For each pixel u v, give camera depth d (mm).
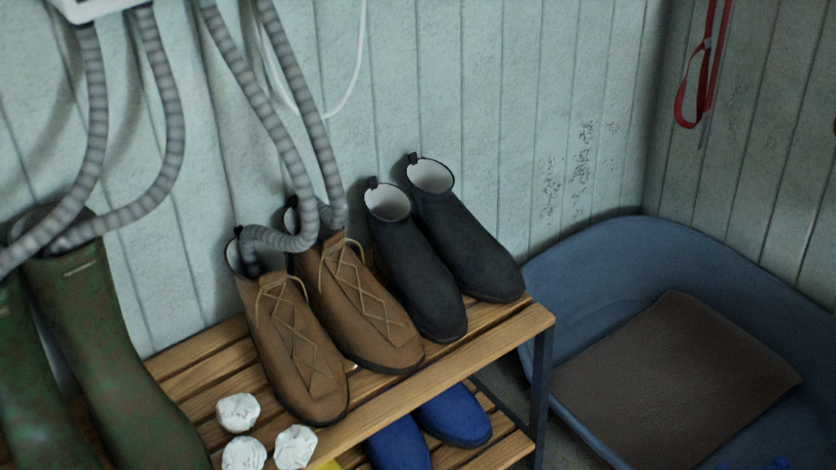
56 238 1293
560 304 2242
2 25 1223
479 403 1930
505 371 2188
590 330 2249
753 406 2050
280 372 1538
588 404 2072
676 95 1989
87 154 1237
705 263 2205
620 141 2200
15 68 1262
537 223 2173
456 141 1861
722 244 2165
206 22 1325
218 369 1639
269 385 1623
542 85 1928
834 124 1691
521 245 2181
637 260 2289
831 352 2005
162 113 1432
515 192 2062
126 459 1435
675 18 2049
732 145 2069
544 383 1809
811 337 2040
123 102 1384
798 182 1965
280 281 1563
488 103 1859
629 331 2223
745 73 1958
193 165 1516
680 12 2030
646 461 1955
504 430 1946
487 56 1788
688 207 2262
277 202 1665
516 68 1854
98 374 1439
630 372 2134
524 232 2161
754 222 2111
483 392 2041
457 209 1749
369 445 1857
